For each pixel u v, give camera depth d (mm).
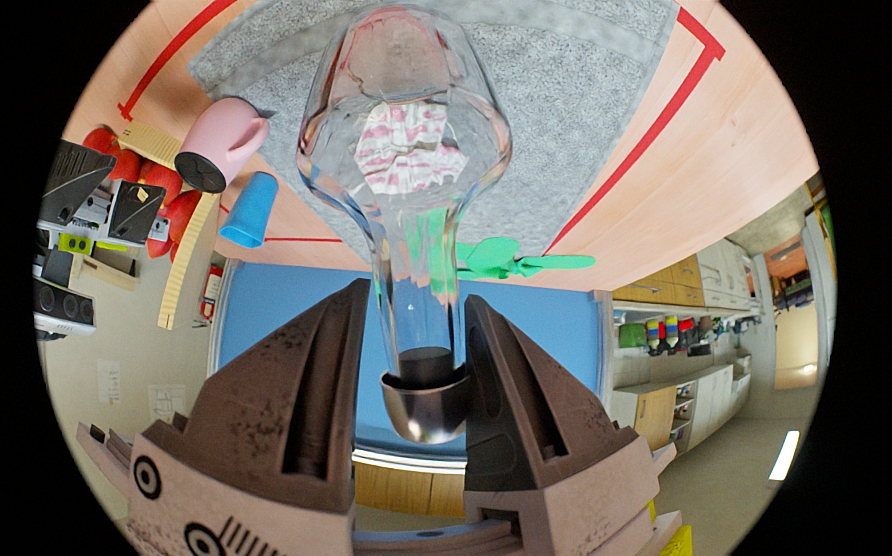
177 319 171
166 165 129
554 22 66
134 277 372
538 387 50
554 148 184
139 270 439
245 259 646
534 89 127
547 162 205
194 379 770
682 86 57
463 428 63
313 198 306
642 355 1334
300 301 637
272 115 152
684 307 821
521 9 63
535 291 648
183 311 205
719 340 1275
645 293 863
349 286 64
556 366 57
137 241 61
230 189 267
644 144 138
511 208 299
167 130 106
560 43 81
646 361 1316
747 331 1041
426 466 481
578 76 102
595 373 574
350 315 55
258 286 649
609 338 573
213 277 913
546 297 643
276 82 116
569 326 617
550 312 630
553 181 231
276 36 71
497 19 75
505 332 67
